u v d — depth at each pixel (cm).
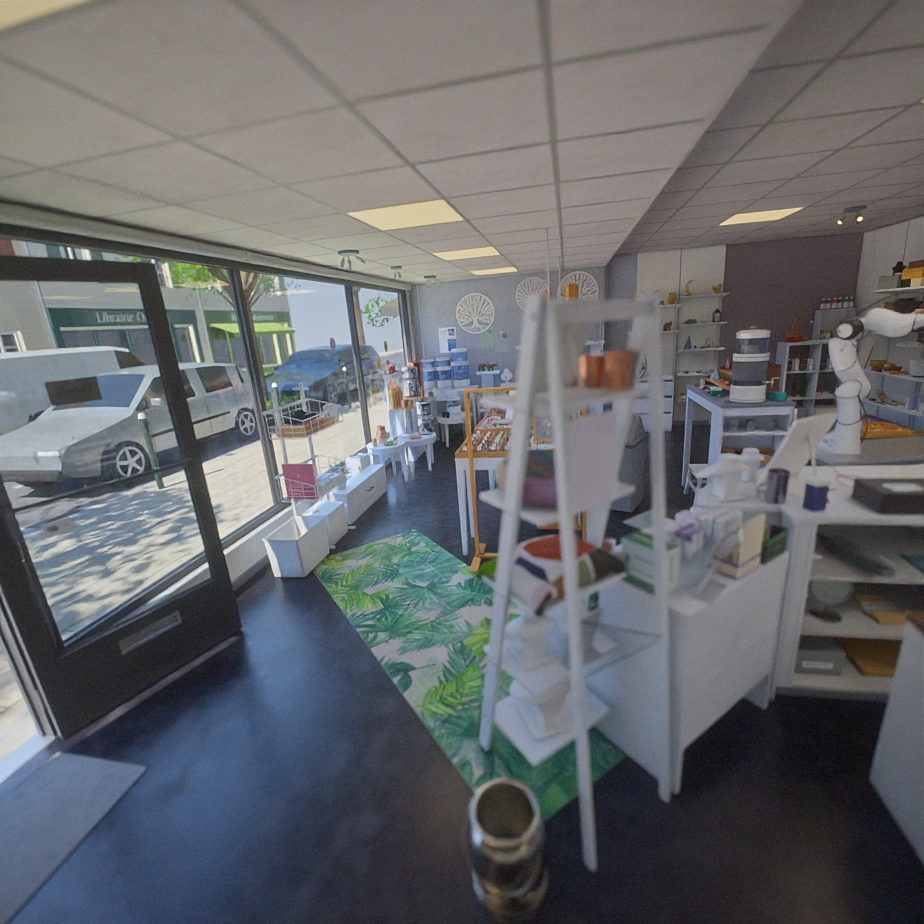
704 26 113.1
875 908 131.4
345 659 254.9
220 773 191.5
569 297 334.2
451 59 120.2
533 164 207.3
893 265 543.2
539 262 564.2
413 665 245.9
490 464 334.4
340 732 207.8
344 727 210.3
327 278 479.6
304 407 398.7
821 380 656.2
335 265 461.0
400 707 219.3
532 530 394.8
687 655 151.8
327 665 251.2
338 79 125.5
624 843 154.7
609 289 679.4
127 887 151.7
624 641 174.9
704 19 110.3
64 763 200.2
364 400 564.9
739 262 635.6
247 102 133.4
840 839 149.8
